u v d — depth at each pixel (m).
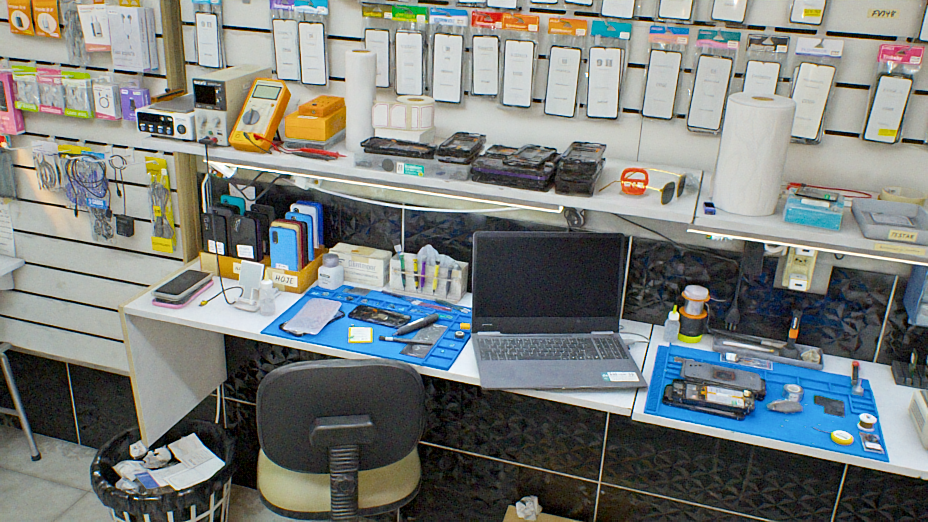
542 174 1.716
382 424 1.855
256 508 2.687
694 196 1.751
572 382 1.811
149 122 1.962
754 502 2.222
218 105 1.894
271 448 1.843
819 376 1.913
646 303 2.114
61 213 2.499
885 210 1.695
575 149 1.801
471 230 2.191
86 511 2.640
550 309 2.008
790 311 2.009
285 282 2.197
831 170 1.857
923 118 1.765
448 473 2.499
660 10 1.823
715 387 1.799
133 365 2.167
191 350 2.411
